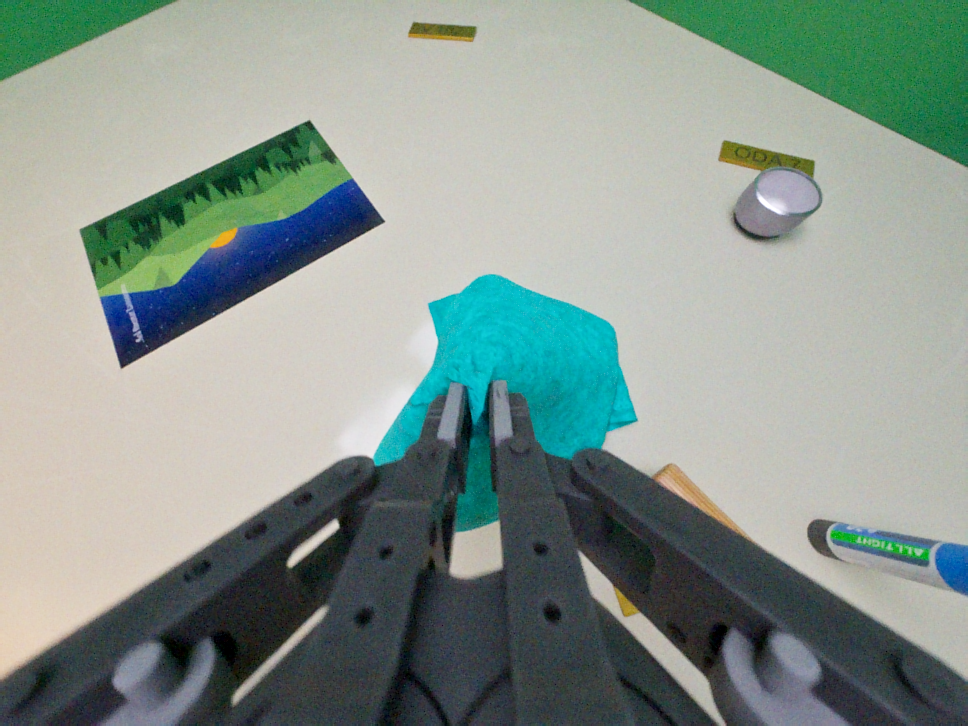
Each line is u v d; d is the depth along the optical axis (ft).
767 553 0.171
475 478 0.454
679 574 0.179
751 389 0.876
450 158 1.209
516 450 0.251
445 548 0.248
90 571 0.793
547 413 0.619
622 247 1.046
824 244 1.019
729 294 0.974
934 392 0.854
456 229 1.097
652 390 0.886
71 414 0.931
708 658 0.177
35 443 0.907
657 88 1.291
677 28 1.415
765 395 0.869
